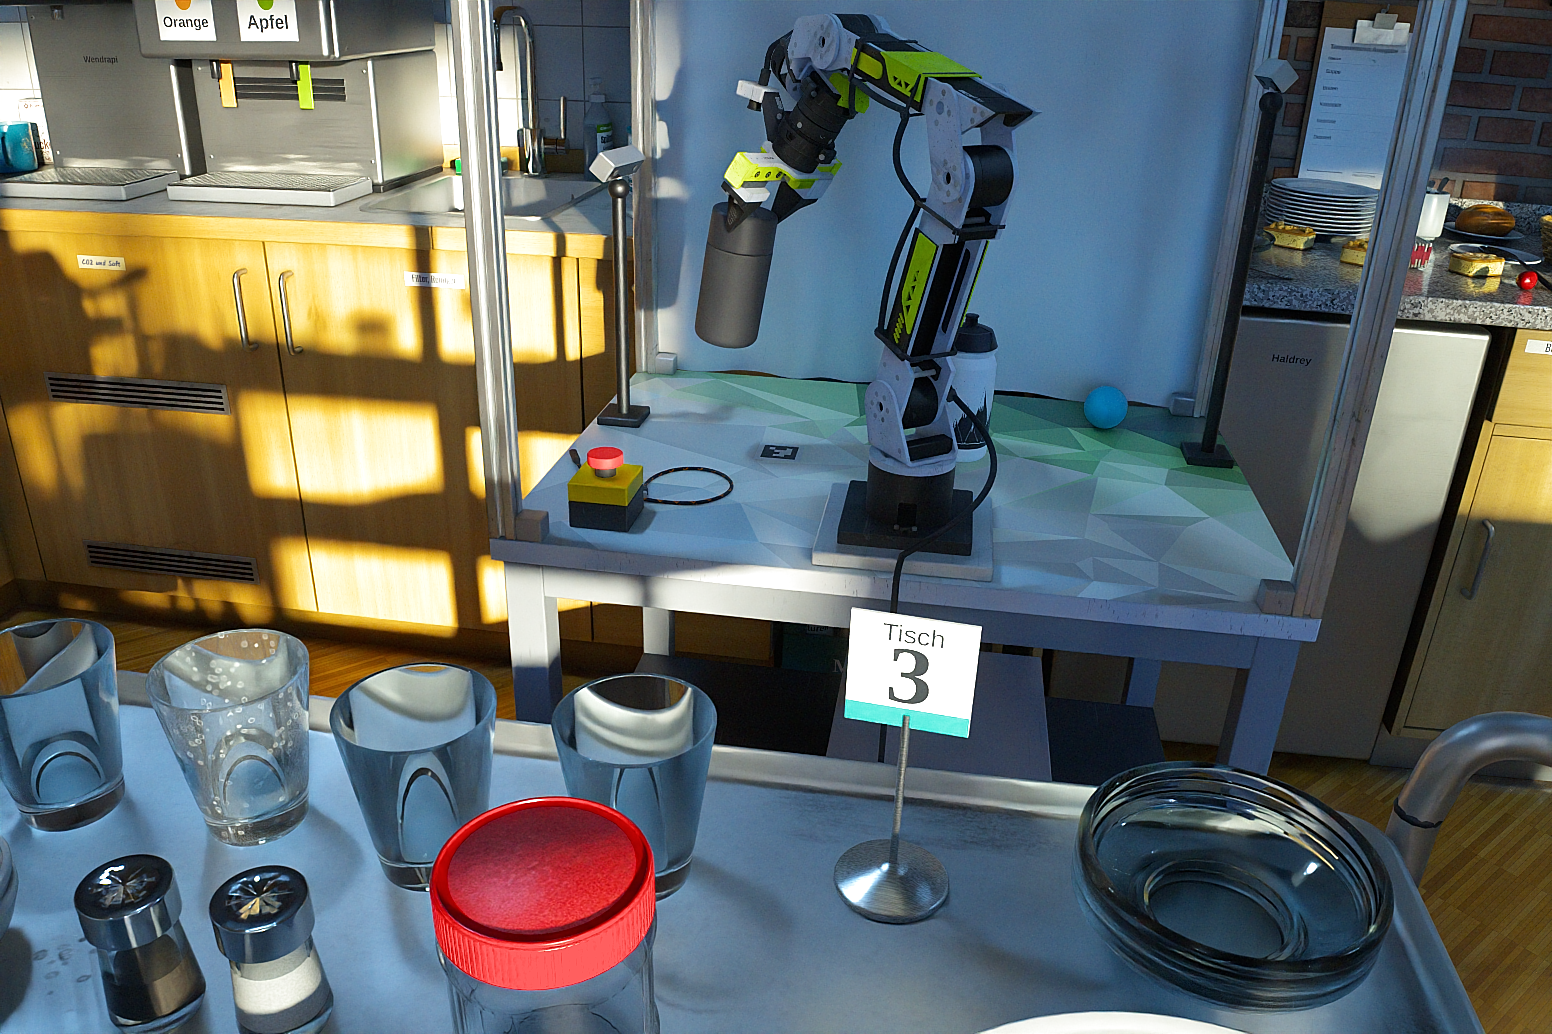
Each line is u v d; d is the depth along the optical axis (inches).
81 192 82.85
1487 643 76.56
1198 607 45.75
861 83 45.04
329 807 25.07
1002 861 24.17
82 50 85.64
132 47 84.99
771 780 26.36
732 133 65.80
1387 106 86.65
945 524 49.25
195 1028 19.53
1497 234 83.92
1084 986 21.11
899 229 66.81
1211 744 82.75
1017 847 24.57
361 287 79.72
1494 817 78.32
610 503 49.97
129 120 87.42
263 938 18.08
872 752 60.43
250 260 80.12
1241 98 60.83
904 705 21.69
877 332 47.26
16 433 89.19
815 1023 20.21
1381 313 40.22
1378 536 74.44
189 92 87.34
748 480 56.13
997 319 68.13
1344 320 69.45
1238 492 56.60
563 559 49.38
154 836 23.95
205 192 82.28
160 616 97.48
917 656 21.20
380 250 78.40
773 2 62.78
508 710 87.30
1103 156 62.87
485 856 17.38
